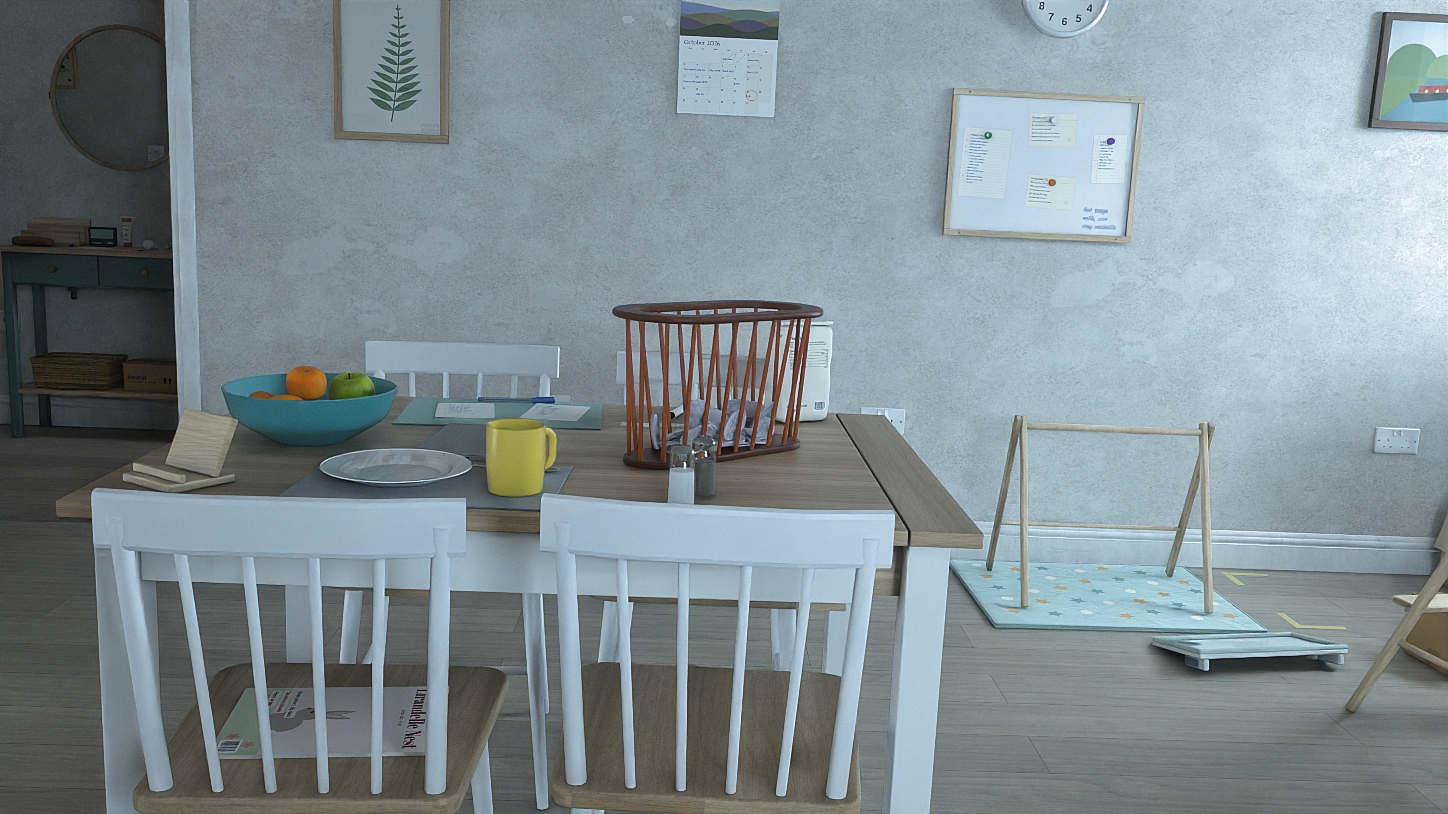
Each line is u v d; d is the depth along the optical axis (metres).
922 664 1.694
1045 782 2.594
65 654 3.024
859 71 3.872
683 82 3.854
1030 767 2.659
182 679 2.910
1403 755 2.800
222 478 1.723
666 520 1.413
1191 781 2.628
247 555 1.374
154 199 5.391
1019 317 4.025
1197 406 4.094
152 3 5.247
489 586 1.665
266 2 3.786
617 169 3.905
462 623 3.351
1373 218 3.999
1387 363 4.086
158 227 5.413
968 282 4.000
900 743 1.714
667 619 3.452
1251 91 3.916
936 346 4.034
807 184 3.929
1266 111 3.929
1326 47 3.899
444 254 3.937
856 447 2.176
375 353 2.624
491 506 1.661
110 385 5.298
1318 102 3.928
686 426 1.935
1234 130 3.937
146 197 5.389
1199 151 3.945
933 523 1.690
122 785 1.693
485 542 1.654
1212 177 3.961
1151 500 4.148
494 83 3.847
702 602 2.274
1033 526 4.143
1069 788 2.572
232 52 3.809
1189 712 2.983
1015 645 3.374
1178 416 4.099
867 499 1.804
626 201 3.923
